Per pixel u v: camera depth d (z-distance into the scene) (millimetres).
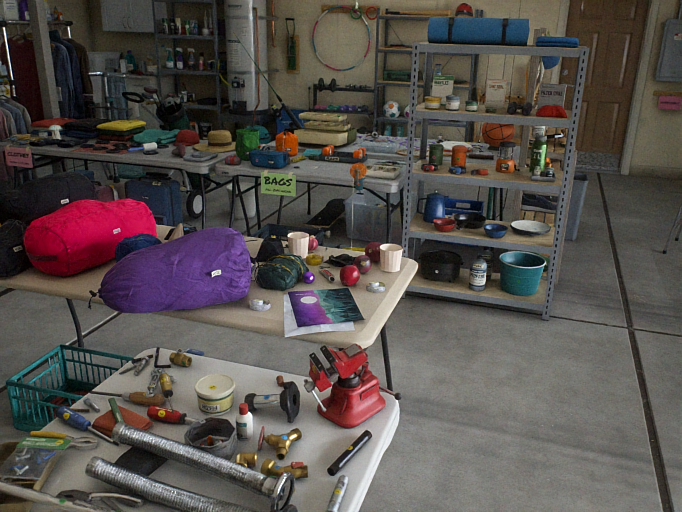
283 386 1457
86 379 2982
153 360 1729
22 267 2288
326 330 1914
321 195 6148
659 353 3323
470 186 6593
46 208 2689
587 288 4118
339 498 1222
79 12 8585
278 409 1525
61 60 5388
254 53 7679
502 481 2375
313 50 7924
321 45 7870
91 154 4264
